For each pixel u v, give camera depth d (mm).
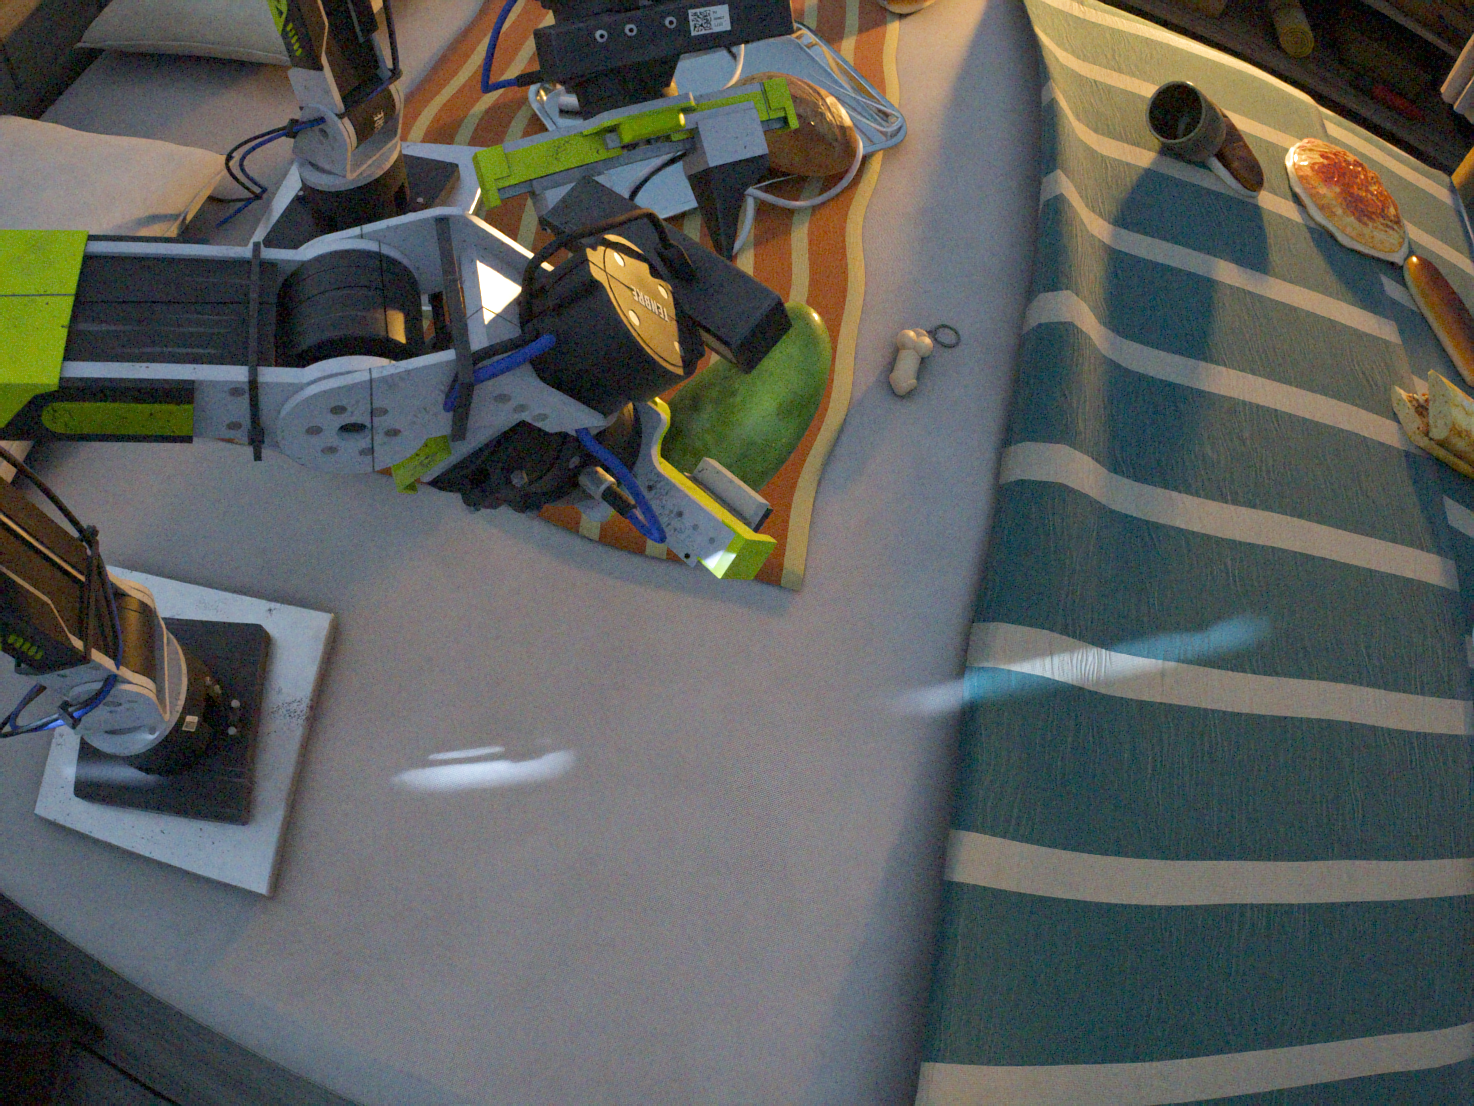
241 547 676
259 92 924
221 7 852
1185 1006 571
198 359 277
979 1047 539
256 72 941
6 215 650
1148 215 940
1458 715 695
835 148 844
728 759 643
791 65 994
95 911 533
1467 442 767
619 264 343
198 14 854
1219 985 579
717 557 419
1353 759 670
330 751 614
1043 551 708
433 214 322
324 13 597
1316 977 581
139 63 949
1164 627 712
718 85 964
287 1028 521
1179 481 779
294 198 805
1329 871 623
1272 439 816
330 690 634
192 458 706
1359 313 922
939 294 854
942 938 562
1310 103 1132
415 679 646
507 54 968
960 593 716
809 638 689
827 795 637
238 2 850
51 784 554
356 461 328
